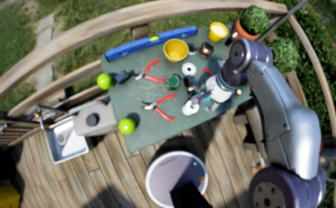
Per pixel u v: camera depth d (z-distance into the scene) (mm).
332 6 2892
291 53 377
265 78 156
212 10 491
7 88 303
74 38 371
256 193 130
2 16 1565
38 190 925
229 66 242
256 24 450
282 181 97
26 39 1644
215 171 1251
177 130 529
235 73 230
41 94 551
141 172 1160
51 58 361
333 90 1247
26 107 550
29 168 951
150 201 1120
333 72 1174
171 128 527
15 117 545
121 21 403
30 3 1781
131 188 1119
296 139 99
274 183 107
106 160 1133
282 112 123
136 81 539
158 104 536
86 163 1096
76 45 383
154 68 558
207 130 1308
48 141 877
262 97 162
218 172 1253
